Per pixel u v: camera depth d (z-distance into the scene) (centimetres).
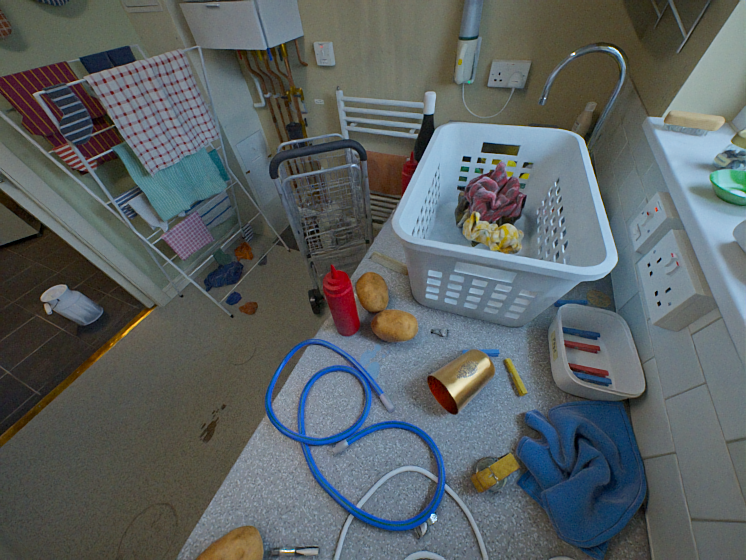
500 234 57.4
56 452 131.0
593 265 44.0
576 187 58.8
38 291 200.7
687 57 63.7
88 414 141.7
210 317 176.8
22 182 114.8
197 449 128.4
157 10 123.4
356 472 45.2
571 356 55.4
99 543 109.0
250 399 141.9
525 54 108.5
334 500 43.0
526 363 55.2
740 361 33.0
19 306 192.4
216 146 172.7
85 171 126.6
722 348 35.6
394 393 52.9
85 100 119.4
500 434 47.5
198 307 182.6
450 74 122.7
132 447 130.5
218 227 208.6
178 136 120.1
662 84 71.4
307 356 58.9
